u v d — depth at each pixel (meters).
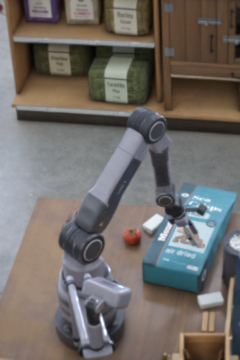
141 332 2.728
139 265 2.947
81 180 4.418
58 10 4.627
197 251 2.852
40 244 3.044
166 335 2.713
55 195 4.342
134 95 4.618
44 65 4.875
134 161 2.493
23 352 2.687
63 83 4.853
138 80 4.558
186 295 2.835
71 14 4.585
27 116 4.799
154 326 2.744
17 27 4.638
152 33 4.522
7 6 4.472
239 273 2.326
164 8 4.254
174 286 2.847
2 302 2.848
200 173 4.415
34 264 2.973
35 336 2.734
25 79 4.872
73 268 2.540
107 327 2.688
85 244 2.481
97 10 4.552
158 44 4.460
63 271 2.627
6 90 5.049
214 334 2.161
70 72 4.865
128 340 2.706
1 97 4.998
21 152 4.610
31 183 4.418
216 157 4.503
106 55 4.788
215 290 2.845
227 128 4.623
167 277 2.833
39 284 2.902
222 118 4.554
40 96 4.770
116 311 2.684
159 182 2.653
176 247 2.868
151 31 4.538
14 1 4.556
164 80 4.506
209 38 4.313
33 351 2.688
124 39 4.490
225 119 4.554
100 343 2.038
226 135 4.636
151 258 2.842
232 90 4.729
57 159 4.552
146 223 3.067
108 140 4.651
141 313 2.787
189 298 2.825
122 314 2.725
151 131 2.472
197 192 3.125
